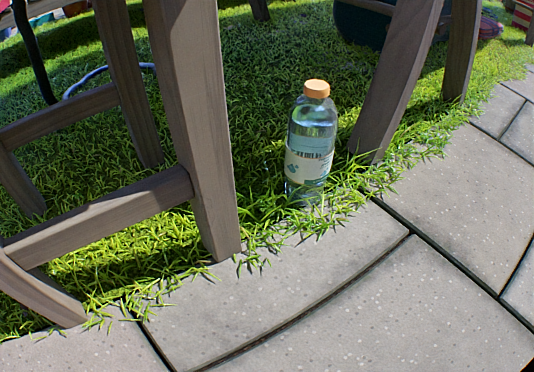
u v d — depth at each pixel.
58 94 0.829
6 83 0.939
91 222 0.267
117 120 0.696
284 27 1.128
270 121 0.676
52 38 1.313
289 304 0.371
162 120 0.686
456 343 0.284
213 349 0.324
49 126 0.423
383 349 0.303
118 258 0.427
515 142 0.591
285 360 0.308
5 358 0.270
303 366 0.299
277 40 1.035
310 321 0.348
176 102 0.238
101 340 0.325
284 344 0.326
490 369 0.232
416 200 0.489
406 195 0.499
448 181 0.515
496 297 0.336
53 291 0.294
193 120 0.253
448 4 0.919
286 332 0.339
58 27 1.506
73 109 0.432
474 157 0.559
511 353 0.239
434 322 0.318
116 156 0.600
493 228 0.420
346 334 0.328
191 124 0.254
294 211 0.470
